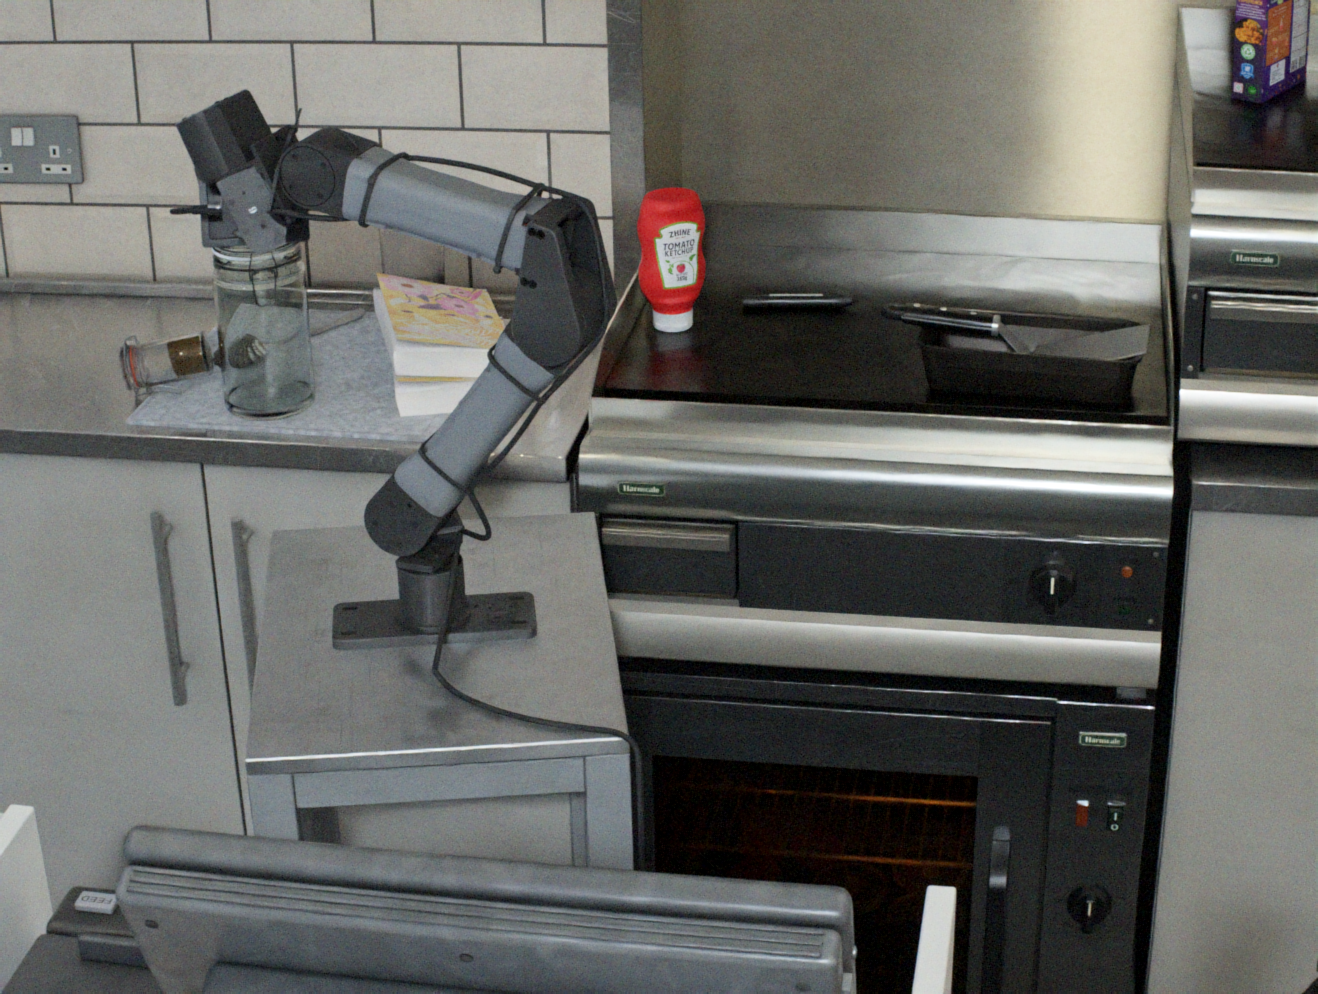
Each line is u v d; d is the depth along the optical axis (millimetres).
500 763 2031
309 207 2059
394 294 2637
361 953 1157
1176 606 2577
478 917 1133
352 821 2718
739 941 1112
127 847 1176
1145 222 2831
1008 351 2566
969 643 2453
